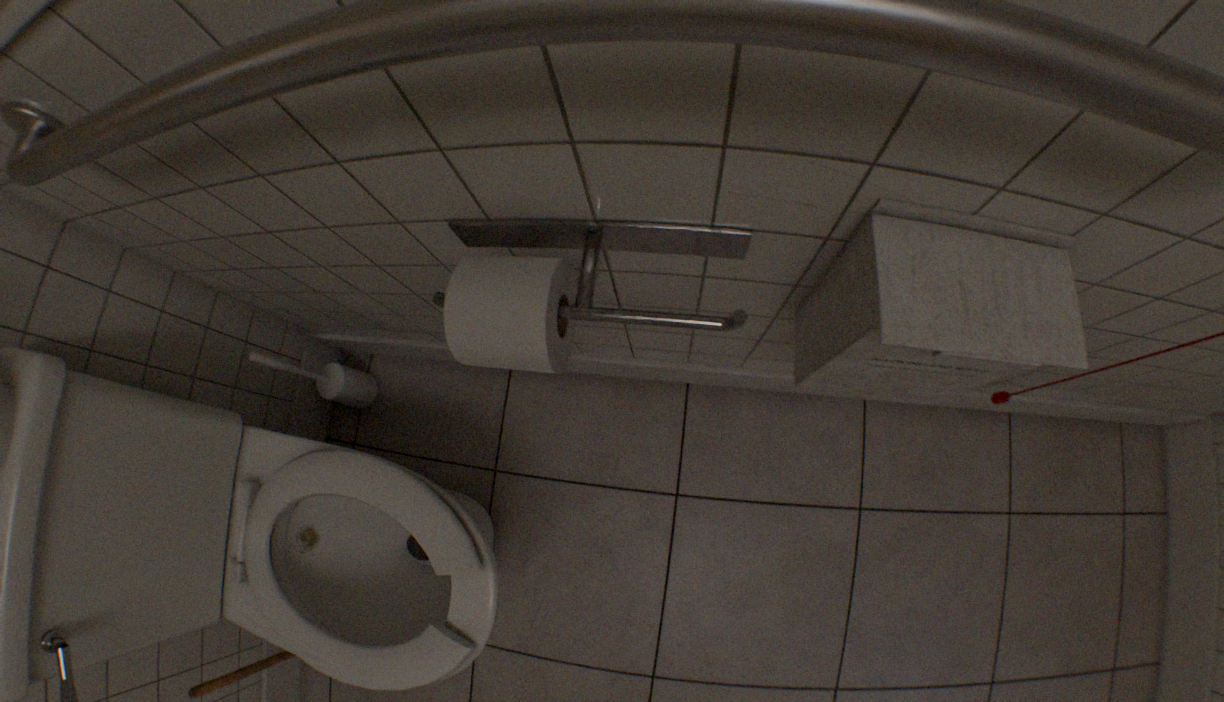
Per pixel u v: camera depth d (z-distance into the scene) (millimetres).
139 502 447
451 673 524
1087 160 191
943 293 283
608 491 971
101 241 481
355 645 529
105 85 203
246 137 283
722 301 546
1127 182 193
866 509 884
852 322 345
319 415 1065
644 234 399
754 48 194
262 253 527
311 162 323
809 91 215
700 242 399
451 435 1047
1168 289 281
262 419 882
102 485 393
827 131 242
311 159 318
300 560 657
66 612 325
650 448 981
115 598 395
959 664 762
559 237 423
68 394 349
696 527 929
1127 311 343
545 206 381
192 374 690
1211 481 621
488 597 544
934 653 780
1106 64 93
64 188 333
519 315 365
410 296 663
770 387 939
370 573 742
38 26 142
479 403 1056
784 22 119
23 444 292
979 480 855
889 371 400
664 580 911
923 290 285
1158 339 381
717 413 979
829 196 306
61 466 340
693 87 229
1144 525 740
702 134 268
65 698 279
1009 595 778
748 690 827
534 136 289
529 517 979
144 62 191
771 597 871
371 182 355
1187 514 672
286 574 613
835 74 198
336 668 516
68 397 350
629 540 940
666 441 980
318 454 597
